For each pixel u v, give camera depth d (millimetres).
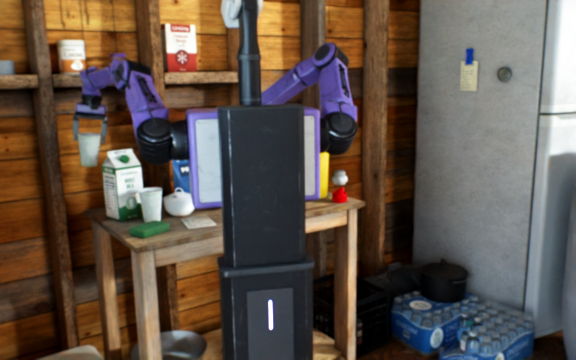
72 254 2170
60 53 1934
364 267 3091
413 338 2513
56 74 1895
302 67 1716
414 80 3131
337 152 1519
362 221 3053
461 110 2660
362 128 2951
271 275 1306
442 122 2765
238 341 1321
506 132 2474
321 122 1464
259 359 1341
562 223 2447
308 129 1388
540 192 2376
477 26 2525
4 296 2048
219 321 2624
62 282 2017
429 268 2622
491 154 2554
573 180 2430
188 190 2099
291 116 1255
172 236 1674
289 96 1765
